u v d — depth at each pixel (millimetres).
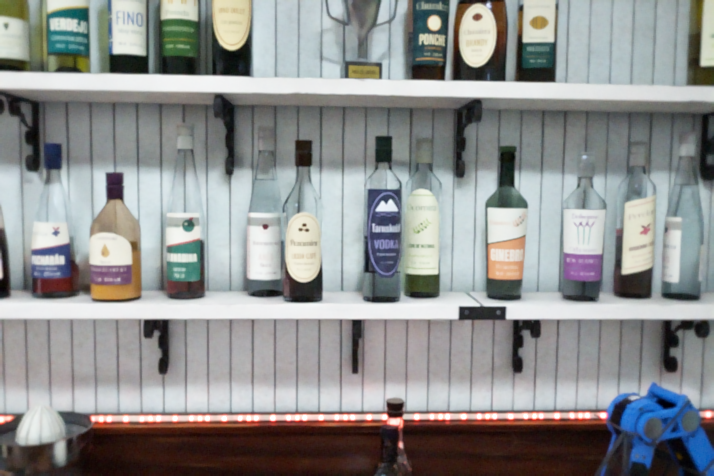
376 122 1379
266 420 1401
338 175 1383
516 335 1399
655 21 1397
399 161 1388
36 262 1254
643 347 1446
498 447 1425
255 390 1408
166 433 1375
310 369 1411
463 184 1399
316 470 1408
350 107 1374
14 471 1158
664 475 1197
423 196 1299
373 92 1186
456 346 1424
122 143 1355
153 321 1288
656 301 1314
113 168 1359
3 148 1343
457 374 1429
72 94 1220
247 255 1319
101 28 1336
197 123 1360
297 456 1403
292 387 1412
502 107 1345
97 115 1348
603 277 1430
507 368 1434
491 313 1256
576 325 1435
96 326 1380
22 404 1384
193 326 1391
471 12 1260
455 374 1429
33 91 1184
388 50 1370
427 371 1427
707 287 1445
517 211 1281
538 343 1433
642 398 1113
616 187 1416
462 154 1394
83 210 1361
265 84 1175
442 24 1263
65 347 1380
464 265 1412
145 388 1396
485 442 1423
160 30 1346
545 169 1405
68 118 1346
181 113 1357
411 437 1413
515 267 1294
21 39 1212
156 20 1340
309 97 1226
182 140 1265
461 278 1414
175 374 1397
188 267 1264
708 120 1409
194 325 1391
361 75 1231
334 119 1374
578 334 1440
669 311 1277
